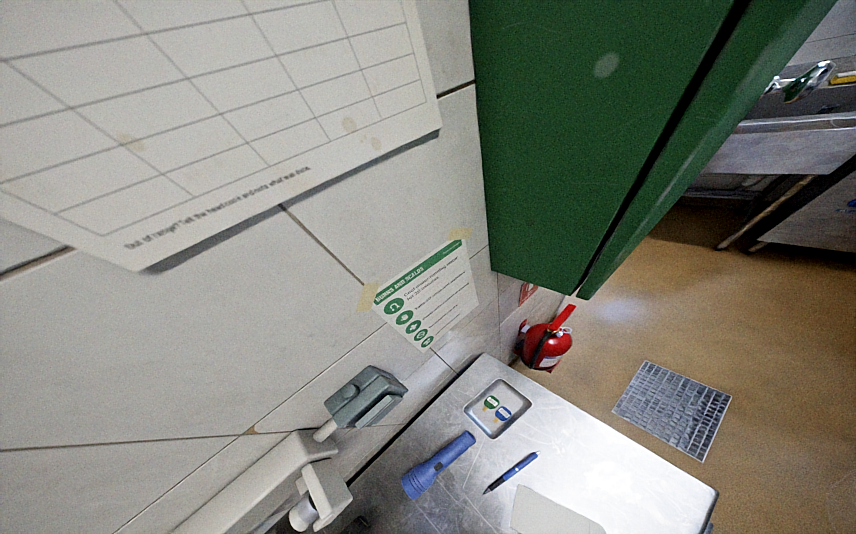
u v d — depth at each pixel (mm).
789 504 751
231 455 209
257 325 155
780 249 1388
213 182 100
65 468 127
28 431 108
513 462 416
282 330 170
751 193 1551
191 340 133
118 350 114
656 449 918
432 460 427
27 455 113
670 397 1118
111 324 106
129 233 92
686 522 323
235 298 136
